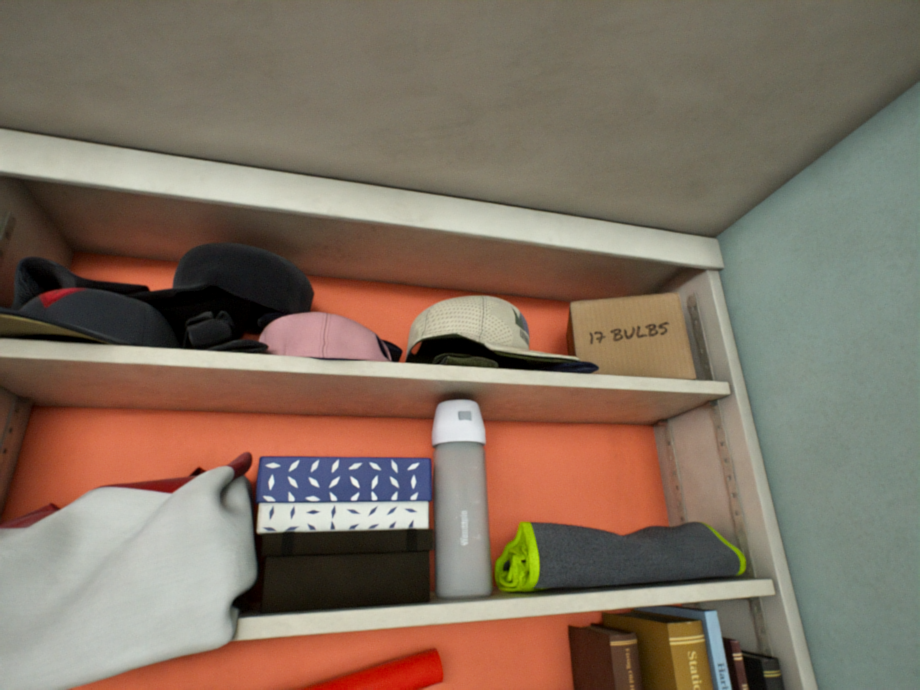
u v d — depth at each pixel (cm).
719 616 79.0
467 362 69.8
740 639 75.0
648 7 50.0
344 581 57.8
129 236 75.9
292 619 52.6
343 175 70.6
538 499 86.3
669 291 96.0
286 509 59.0
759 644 71.9
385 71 55.5
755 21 51.8
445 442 69.0
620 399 79.4
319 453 78.9
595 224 81.5
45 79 54.7
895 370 59.8
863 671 60.9
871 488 61.4
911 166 59.8
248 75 55.2
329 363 63.2
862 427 62.9
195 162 65.6
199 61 53.4
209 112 59.6
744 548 75.5
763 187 76.5
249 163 67.6
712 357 84.4
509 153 68.0
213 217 72.6
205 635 47.3
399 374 65.3
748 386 79.9
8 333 55.0
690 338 89.7
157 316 63.9
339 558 58.5
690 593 66.0
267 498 58.5
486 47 53.3
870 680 60.1
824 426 67.5
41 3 47.4
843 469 64.7
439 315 75.4
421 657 65.9
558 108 61.2
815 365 69.4
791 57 55.9
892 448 59.5
